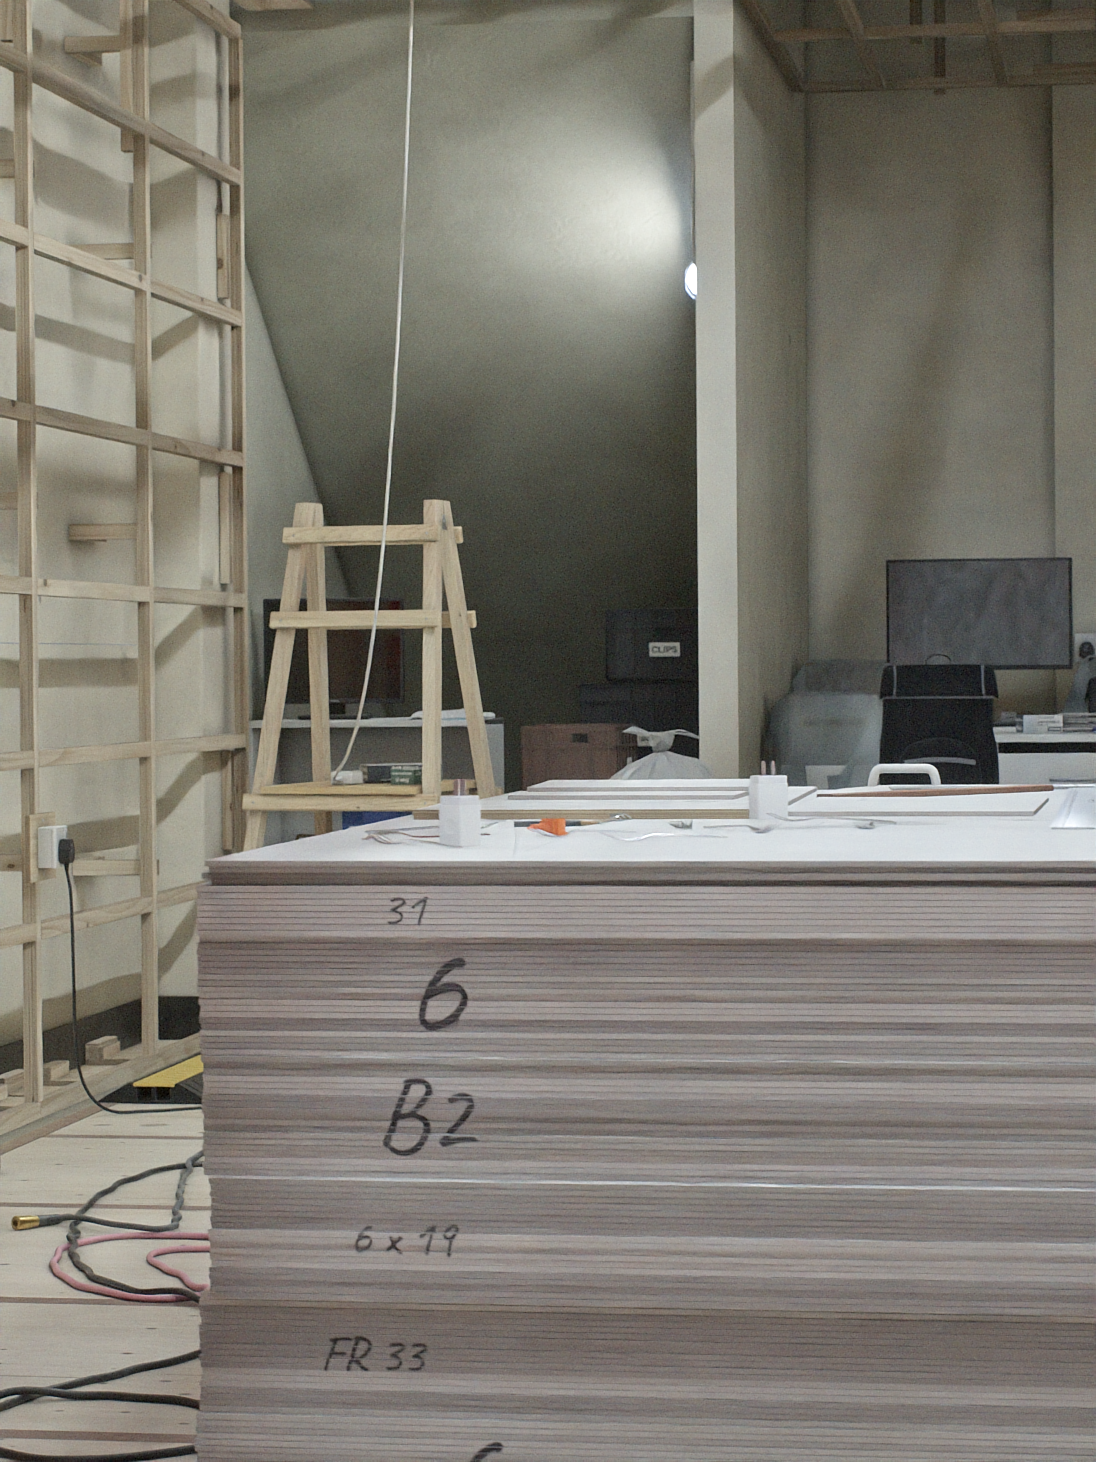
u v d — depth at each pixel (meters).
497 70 9.465
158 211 9.110
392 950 3.423
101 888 8.744
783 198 10.561
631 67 9.414
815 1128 3.361
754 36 9.760
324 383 10.640
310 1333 3.449
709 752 9.270
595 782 5.046
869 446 11.283
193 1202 6.360
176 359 9.110
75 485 8.544
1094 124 11.054
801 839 3.747
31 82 7.527
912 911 3.337
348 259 10.157
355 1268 3.414
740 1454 3.373
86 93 7.926
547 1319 3.412
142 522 8.421
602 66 9.420
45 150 8.317
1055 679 11.208
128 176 9.009
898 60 11.244
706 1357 3.388
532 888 3.393
